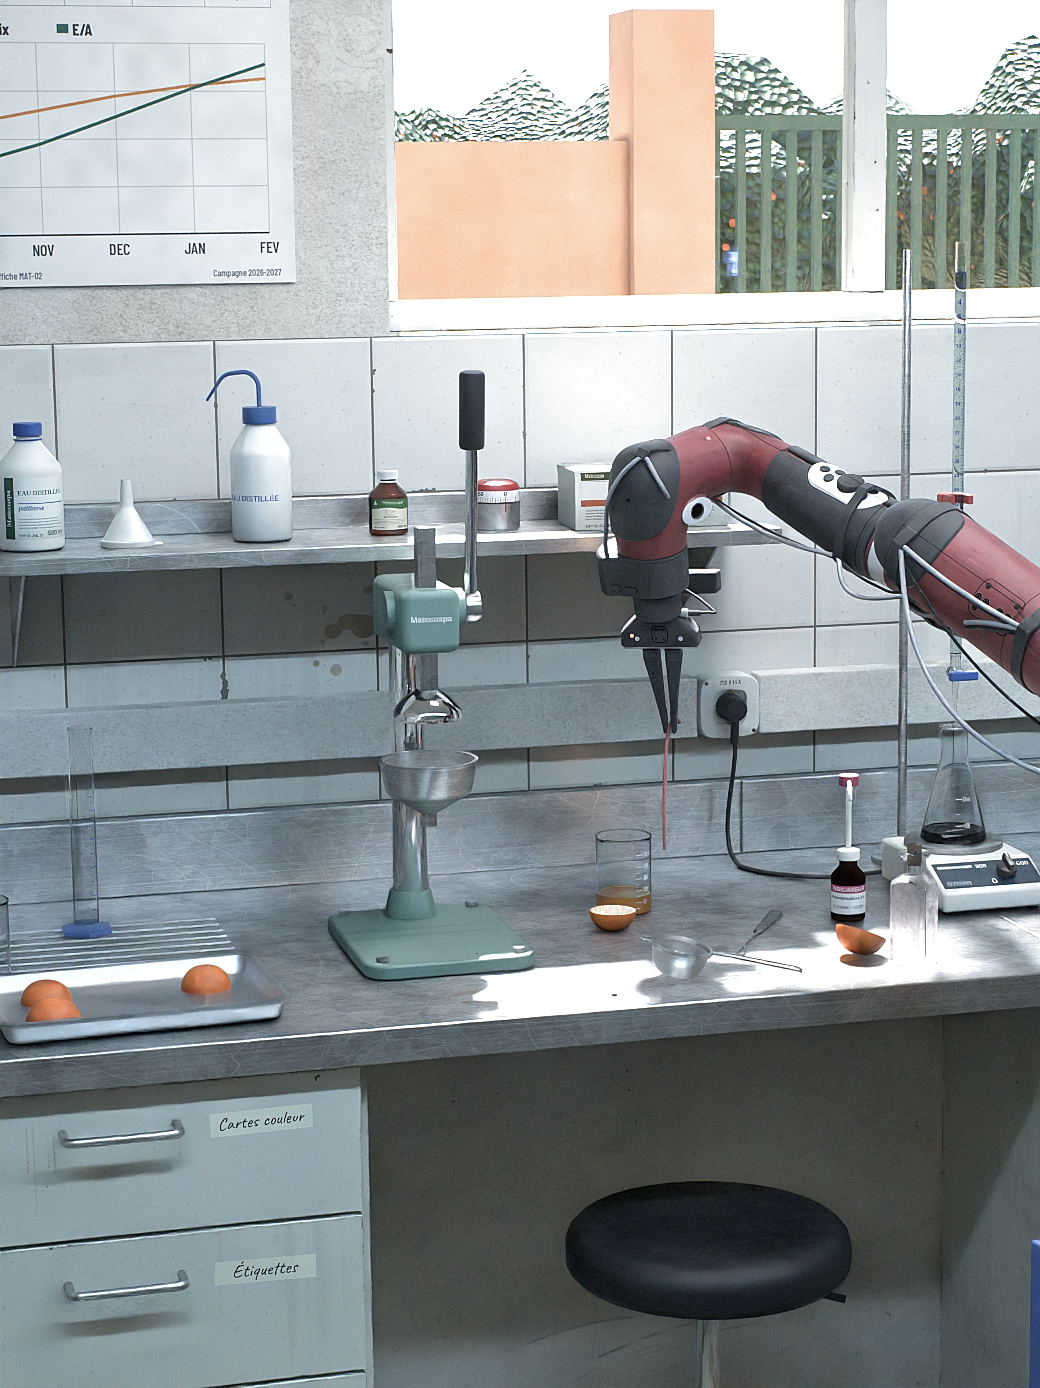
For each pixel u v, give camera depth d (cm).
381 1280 348.7
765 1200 335.3
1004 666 288.9
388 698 364.4
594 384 368.9
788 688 378.3
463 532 354.6
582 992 314.5
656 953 318.8
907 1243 366.4
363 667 366.9
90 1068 294.1
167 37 347.9
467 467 325.8
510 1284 353.2
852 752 386.2
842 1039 359.6
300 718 361.9
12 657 354.9
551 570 371.3
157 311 353.3
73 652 357.0
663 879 367.7
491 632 370.6
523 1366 355.4
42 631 355.6
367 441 362.4
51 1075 293.2
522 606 371.1
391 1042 302.1
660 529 330.2
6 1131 295.7
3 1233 297.3
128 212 350.0
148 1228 301.2
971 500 351.3
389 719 364.9
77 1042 297.7
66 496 353.8
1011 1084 343.7
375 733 364.7
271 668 363.8
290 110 353.1
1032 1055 337.3
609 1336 357.7
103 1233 300.0
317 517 360.4
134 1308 302.2
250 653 362.8
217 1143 301.7
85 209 348.6
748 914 348.7
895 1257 366.3
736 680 375.5
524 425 367.4
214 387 347.2
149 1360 303.5
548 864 375.4
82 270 349.7
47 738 354.0
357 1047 301.2
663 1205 334.0
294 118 353.9
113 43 346.4
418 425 363.8
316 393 359.8
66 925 342.9
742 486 336.8
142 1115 299.1
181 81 349.2
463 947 327.4
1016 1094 342.4
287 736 361.8
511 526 355.9
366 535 352.6
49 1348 300.5
